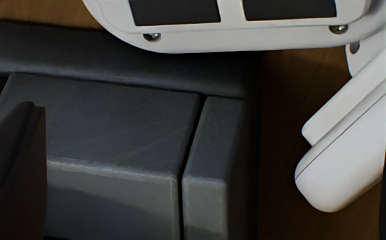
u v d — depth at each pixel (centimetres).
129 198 25.7
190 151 25.7
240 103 26.8
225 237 26.0
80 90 27.2
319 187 22.5
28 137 11.1
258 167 30.5
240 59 28.0
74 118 26.5
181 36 27.0
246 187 28.2
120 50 28.3
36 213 11.6
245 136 26.7
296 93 29.3
